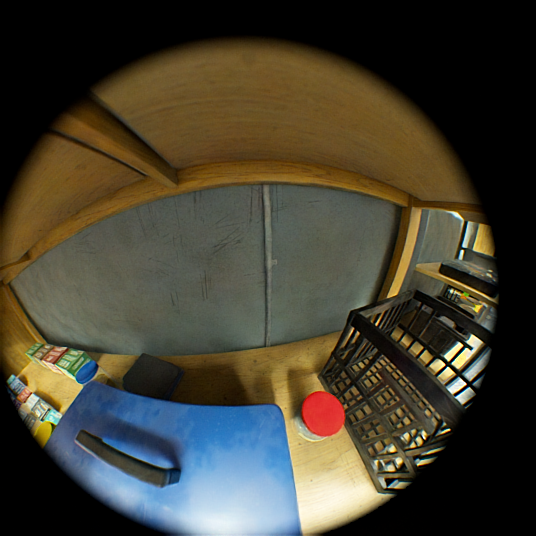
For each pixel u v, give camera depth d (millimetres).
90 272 288
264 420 138
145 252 291
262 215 281
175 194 216
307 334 498
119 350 465
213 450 105
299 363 384
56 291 290
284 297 396
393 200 223
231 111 62
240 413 150
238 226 288
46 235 166
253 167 196
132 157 81
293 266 349
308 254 336
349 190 226
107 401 141
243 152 131
